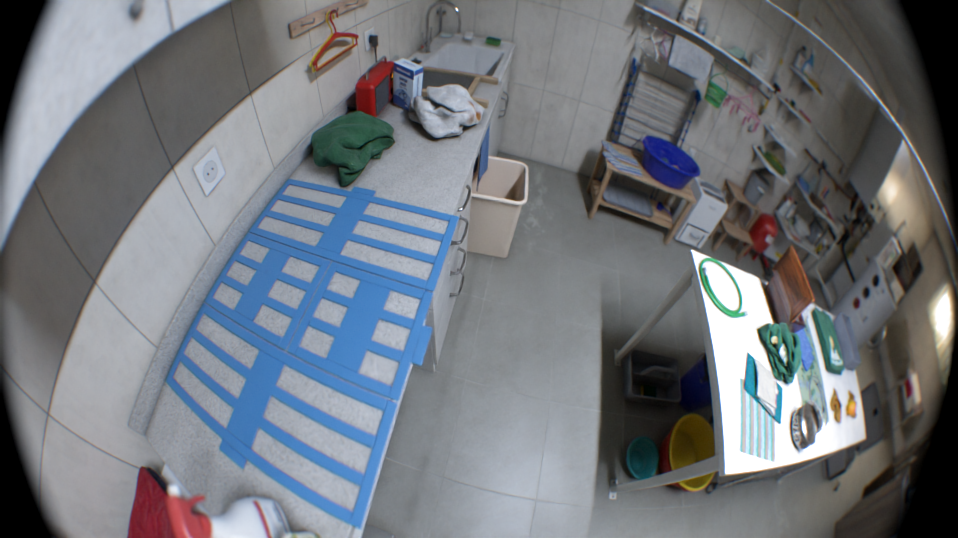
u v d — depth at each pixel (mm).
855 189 1231
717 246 2140
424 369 1474
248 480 387
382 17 1152
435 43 1770
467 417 1356
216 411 443
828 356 672
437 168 929
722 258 2160
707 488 1092
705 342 830
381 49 1247
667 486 1149
